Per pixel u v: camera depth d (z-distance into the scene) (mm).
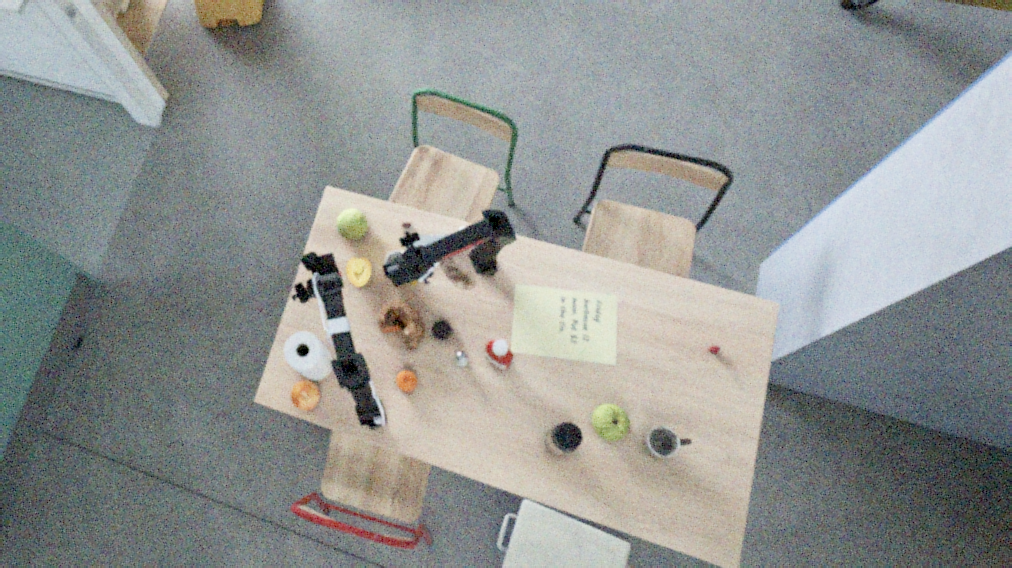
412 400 2577
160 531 3296
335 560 3128
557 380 2513
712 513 2304
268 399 2669
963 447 2858
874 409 2904
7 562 3373
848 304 2254
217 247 3693
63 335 3513
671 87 3539
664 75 3565
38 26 3498
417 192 3121
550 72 3677
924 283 1856
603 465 2403
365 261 2734
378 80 3836
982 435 2757
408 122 3728
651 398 2442
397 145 3697
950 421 2731
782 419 2999
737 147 3390
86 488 3418
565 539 2755
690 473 2351
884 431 2922
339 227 2770
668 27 3642
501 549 2861
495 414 2513
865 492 2867
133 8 4077
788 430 2983
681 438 2317
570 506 2382
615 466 2396
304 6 4068
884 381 2573
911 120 3290
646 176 3422
